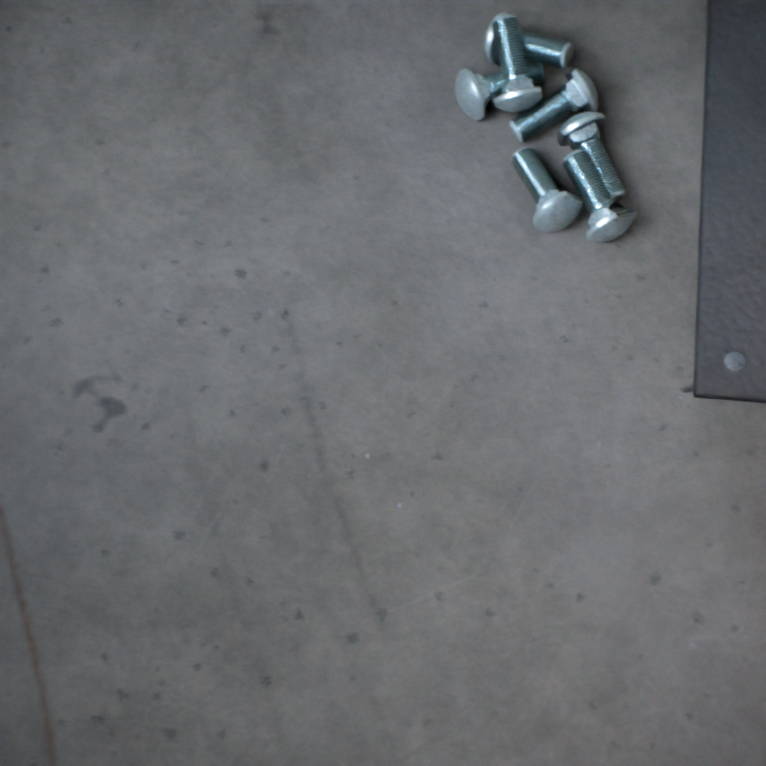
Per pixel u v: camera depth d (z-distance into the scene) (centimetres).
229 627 86.6
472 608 86.4
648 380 90.8
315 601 86.9
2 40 101.6
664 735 83.4
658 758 82.9
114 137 98.5
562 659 85.1
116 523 89.1
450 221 95.2
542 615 86.1
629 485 88.6
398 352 92.2
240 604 87.1
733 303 91.3
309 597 87.0
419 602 86.6
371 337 92.6
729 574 86.4
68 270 95.2
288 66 99.8
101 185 97.3
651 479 88.6
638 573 86.7
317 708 84.8
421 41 100.1
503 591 86.6
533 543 87.6
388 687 85.0
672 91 97.9
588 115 92.7
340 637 86.1
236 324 93.4
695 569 86.6
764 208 93.5
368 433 90.4
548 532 87.8
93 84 100.0
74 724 85.0
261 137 98.0
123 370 92.6
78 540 88.9
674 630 85.4
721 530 87.3
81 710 85.3
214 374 92.2
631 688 84.4
